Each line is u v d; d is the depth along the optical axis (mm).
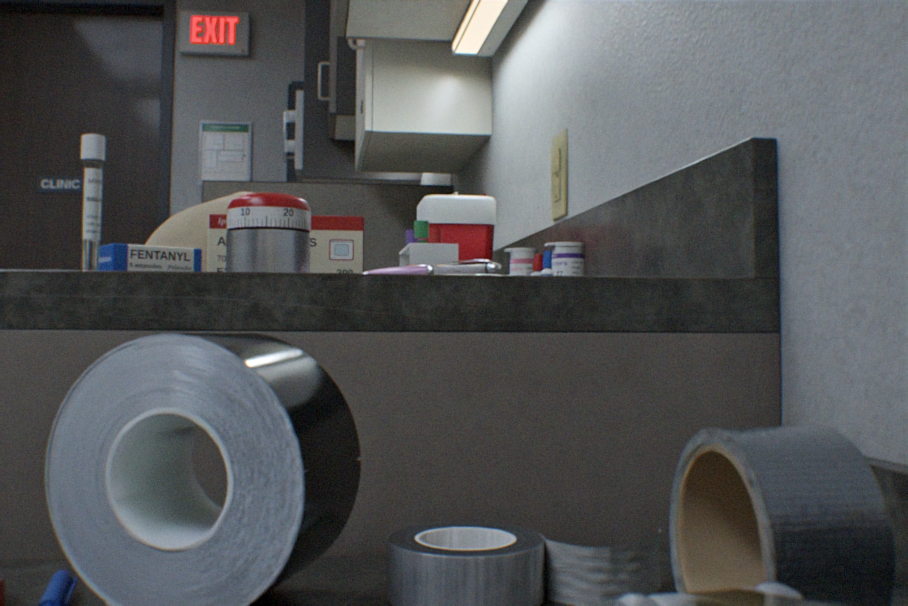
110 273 586
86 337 582
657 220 832
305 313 601
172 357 413
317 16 2914
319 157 2892
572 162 1191
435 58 1745
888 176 518
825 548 322
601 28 1069
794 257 626
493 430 613
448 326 612
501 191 1659
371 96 1727
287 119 2972
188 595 406
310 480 403
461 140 1808
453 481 607
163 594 408
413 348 609
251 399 403
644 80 924
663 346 631
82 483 421
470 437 610
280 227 662
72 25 4326
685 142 819
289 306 600
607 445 622
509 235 1585
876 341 529
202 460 588
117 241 4304
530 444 615
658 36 885
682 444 629
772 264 644
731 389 635
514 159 1549
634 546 452
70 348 581
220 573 403
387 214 2223
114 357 420
